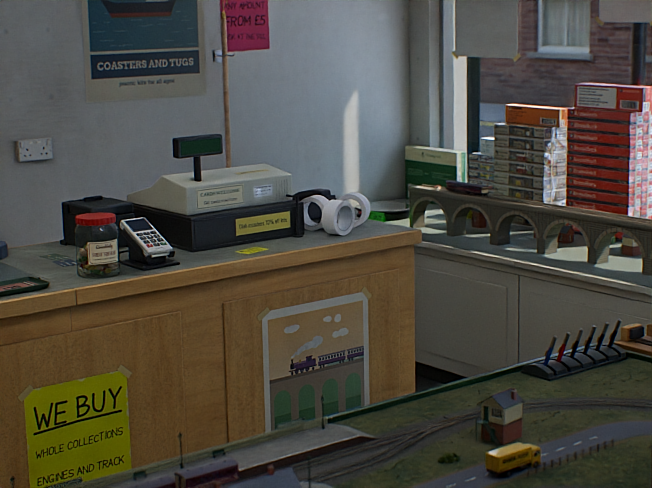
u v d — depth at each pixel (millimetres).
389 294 4067
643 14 5430
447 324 5415
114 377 3495
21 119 5252
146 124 5611
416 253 5516
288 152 6100
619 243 5312
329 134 6235
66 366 3402
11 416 3324
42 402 3372
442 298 5418
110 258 3473
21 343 3313
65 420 3421
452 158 6209
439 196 5561
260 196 3960
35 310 3292
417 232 4064
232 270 3649
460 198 5449
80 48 5370
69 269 3596
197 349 3659
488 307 5207
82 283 3418
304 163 6166
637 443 2371
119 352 3495
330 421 2518
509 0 6019
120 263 3652
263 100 5971
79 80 5387
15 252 3850
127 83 5525
